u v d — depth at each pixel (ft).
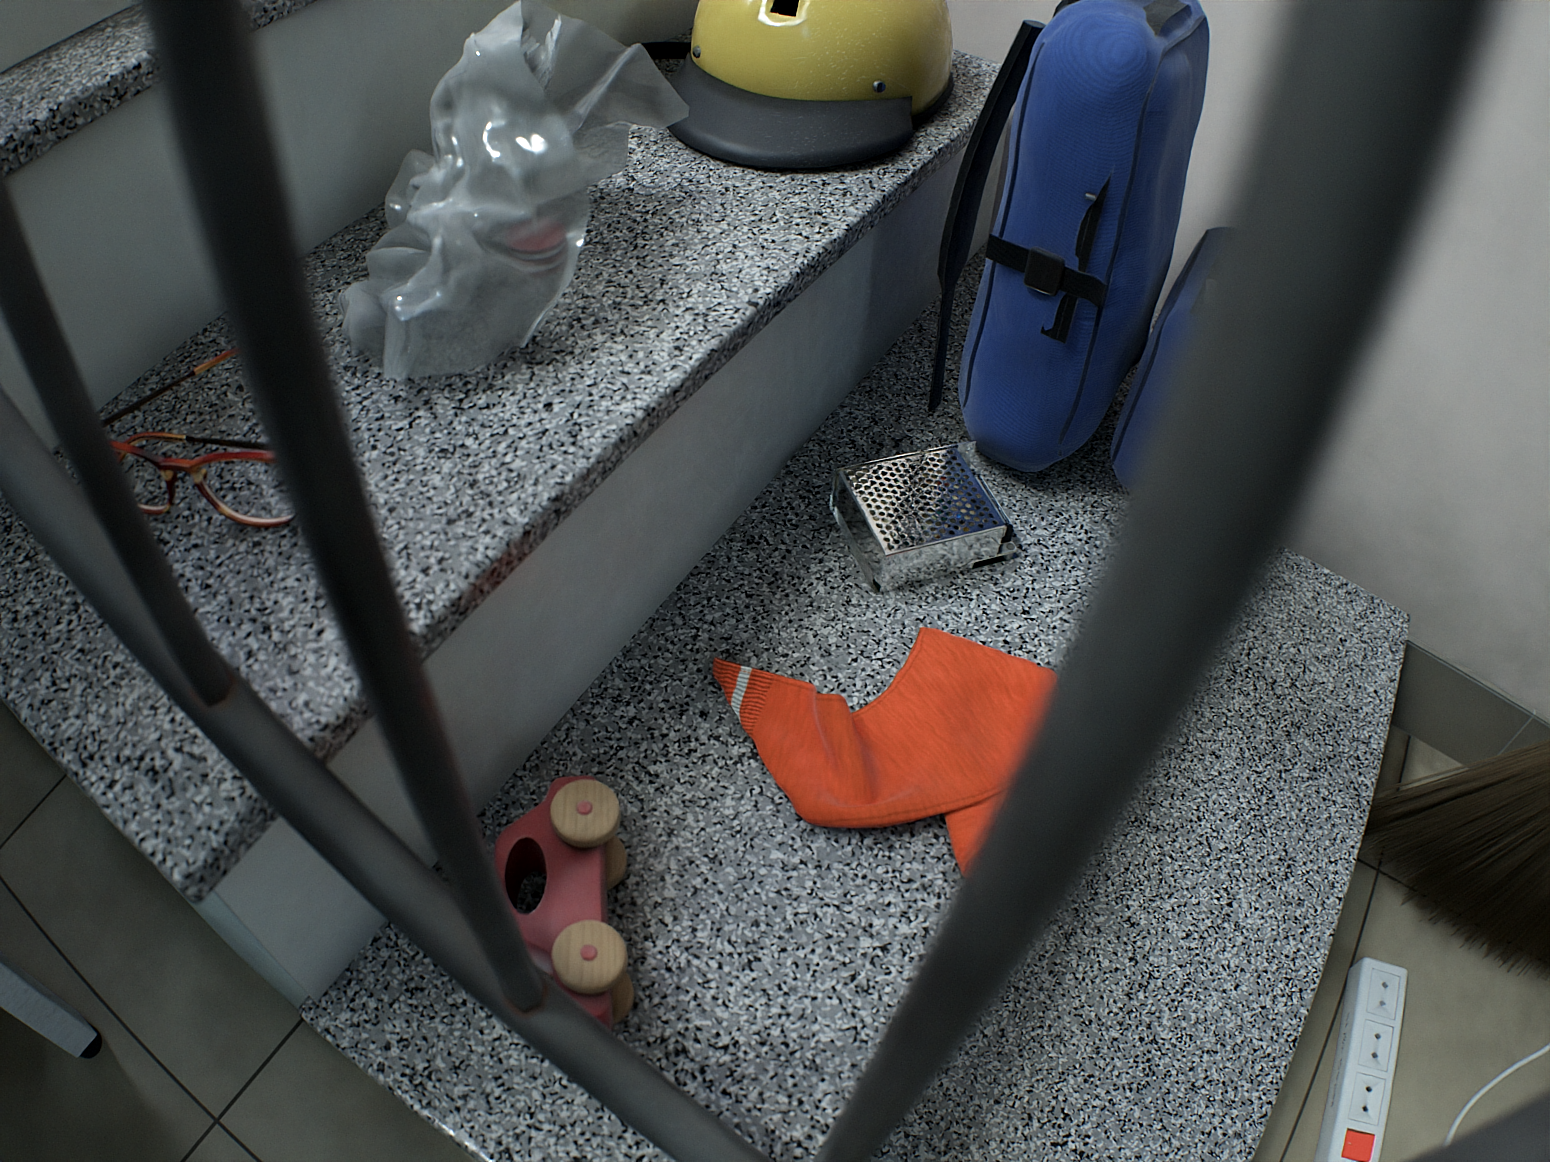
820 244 2.024
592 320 1.860
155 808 1.251
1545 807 2.524
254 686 1.374
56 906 2.942
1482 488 2.690
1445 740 3.322
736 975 1.748
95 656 1.396
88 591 1.115
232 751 1.158
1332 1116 2.511
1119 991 2.302
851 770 1.926
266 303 0.467
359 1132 2.602
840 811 1.882
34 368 0.758
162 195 1.638
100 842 3.100
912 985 0.575
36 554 1.518
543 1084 1.620
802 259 1.988
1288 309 0.201
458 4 2.008
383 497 1.590
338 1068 2.714
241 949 2.310
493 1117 1.580
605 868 1.773
